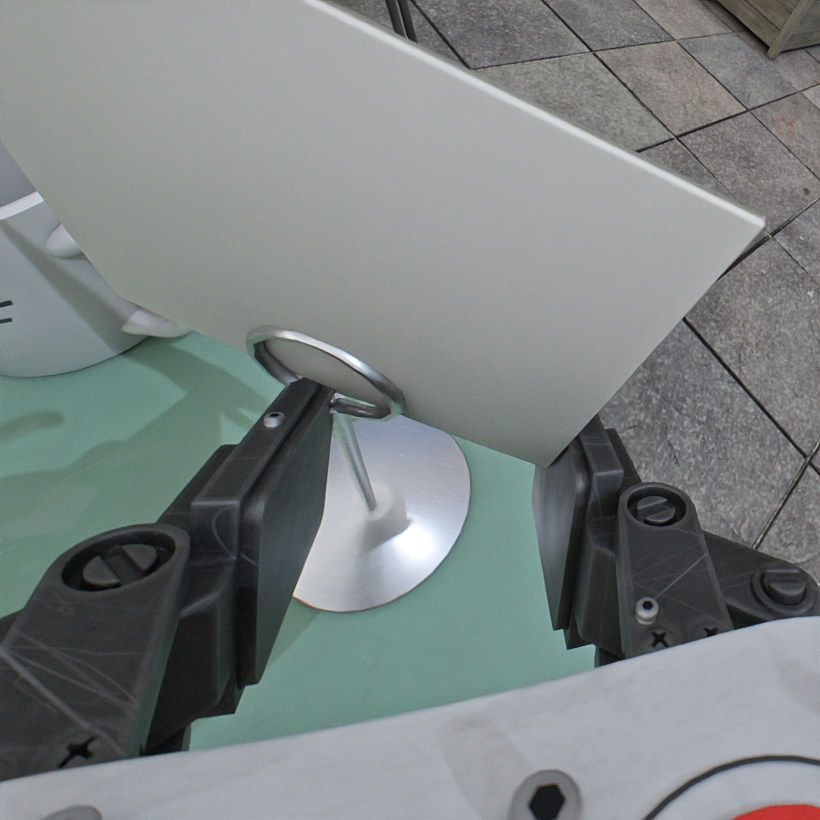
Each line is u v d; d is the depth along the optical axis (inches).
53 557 4.71
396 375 2.84
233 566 2.01
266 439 2.52
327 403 3.21
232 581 2.00
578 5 73.95
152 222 2.15
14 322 4.68
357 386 3.13
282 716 4.89
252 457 2.35
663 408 39.04
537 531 3.72
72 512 5.03
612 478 2.91
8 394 5.32
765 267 55.52
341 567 5.88
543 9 68.71
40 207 4.21
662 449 36.83
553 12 69.76
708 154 64.49
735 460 38.93
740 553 2.79
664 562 2.36
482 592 6.59
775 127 77.77
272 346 2.94
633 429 36.81
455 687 5.80
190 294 2.65
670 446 37.27
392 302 2.21
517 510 7.47
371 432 7.05
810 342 51.23
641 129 61.26
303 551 2.93
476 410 2.99
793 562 35.62
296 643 5.36
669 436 37.75
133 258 2.48
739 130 72.04
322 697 5.16
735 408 42.05
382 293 2.17
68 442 5.39
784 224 62.63
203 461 6.01
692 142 64.58
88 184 2.03
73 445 5.40
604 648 2.61
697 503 35.36
